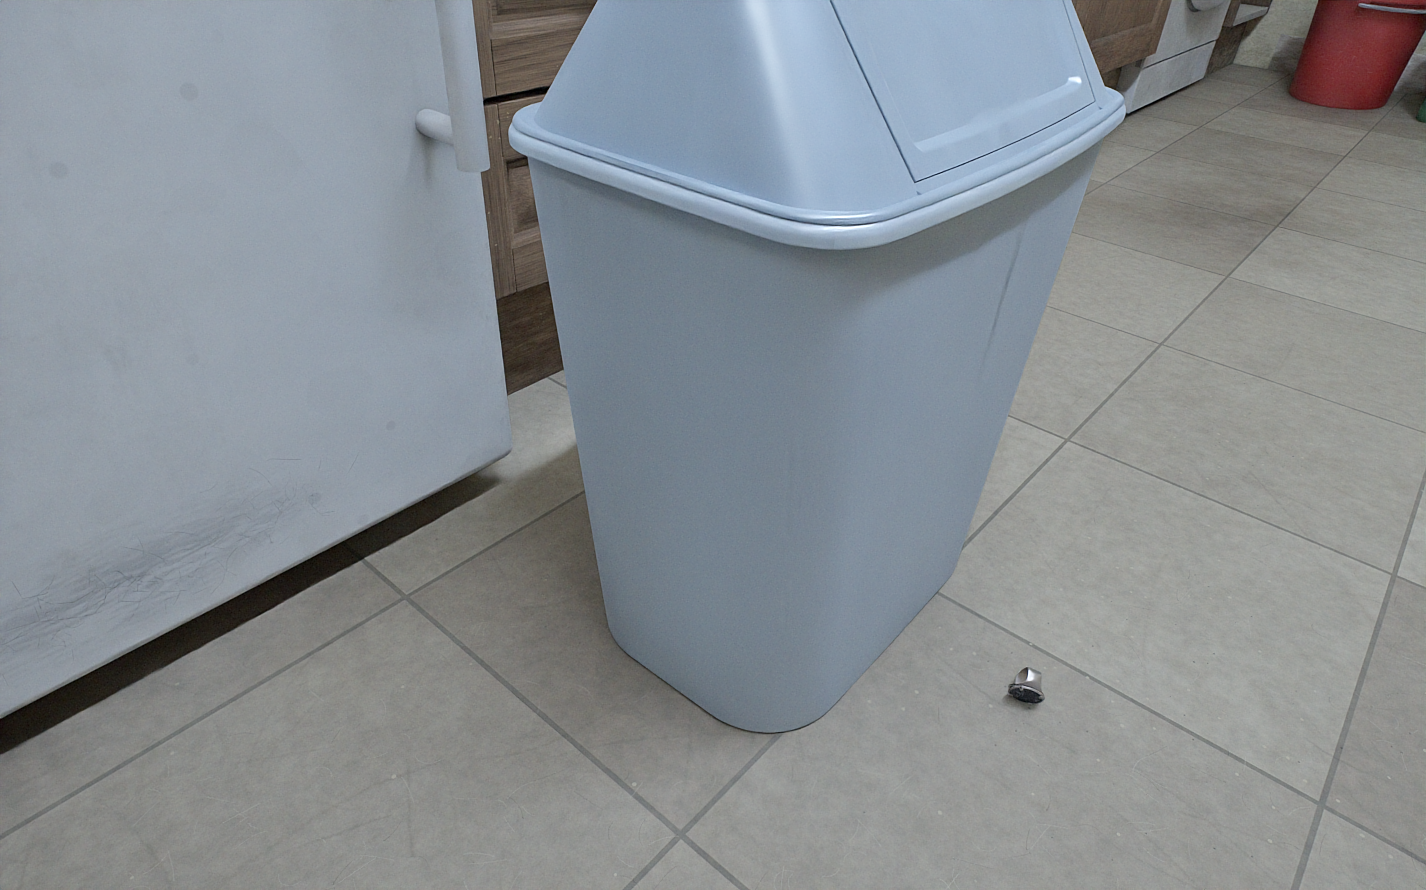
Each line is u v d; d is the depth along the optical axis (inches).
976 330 20.04
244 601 27.37
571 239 18.42
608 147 16.59
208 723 23.66
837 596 21.16
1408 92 97.69
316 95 21.17
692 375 17.91
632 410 19.91
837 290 15.16
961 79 17.27
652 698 24.98
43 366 19.09
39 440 19.62
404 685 24.98
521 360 37.63
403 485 28.17
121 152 18.58
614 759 23.29
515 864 20.82
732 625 21.56
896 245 15.36
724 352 16.96
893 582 24.08
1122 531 32.08
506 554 29.65
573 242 18.43
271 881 20.24
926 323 17.69
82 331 19.39
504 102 28.87
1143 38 73.88
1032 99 19.05
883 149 14.89
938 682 25.91
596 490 22.76
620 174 16.08
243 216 21.01
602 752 23.45
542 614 27.46
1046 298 24.34
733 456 18.33
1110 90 22.53
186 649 25.71
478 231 26.39
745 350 16.57
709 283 16.31
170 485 22.32
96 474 20.84
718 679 23.26
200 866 20.46
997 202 17.56
